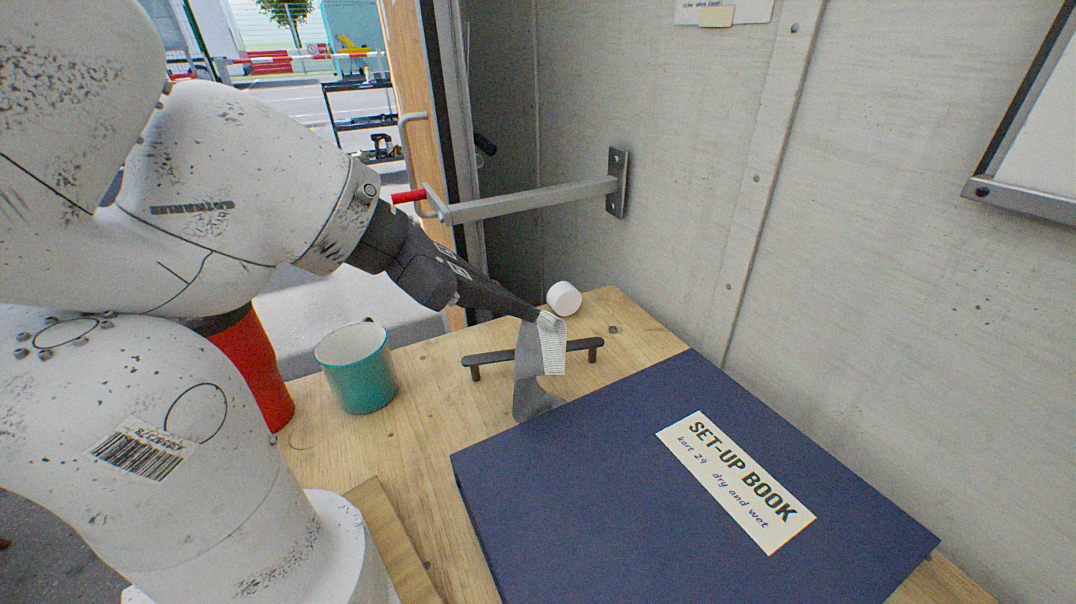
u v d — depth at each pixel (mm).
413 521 388
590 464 385
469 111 585
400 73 1210
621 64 650
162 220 189
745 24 450
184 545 184
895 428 415
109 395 150
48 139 127
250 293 227
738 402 444
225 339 398
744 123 482
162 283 179
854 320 425
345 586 265
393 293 2316
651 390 462
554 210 1005
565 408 442
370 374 472
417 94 815
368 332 522
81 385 147
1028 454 327
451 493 411
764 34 434
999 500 351
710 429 415
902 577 300
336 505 311
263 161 203
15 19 112
